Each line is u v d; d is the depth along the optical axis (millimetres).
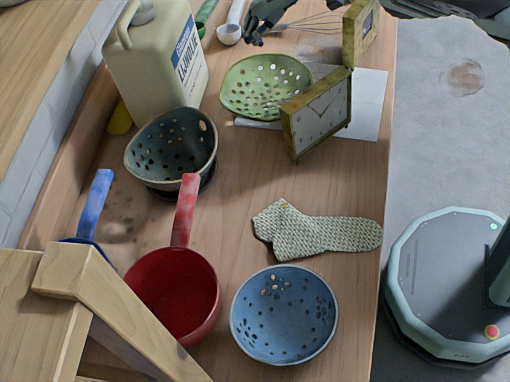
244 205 955
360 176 962
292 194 957
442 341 1498
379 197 940
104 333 355
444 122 2126
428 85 2219
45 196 883
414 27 2389
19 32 541
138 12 830
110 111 1068
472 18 380
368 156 979
